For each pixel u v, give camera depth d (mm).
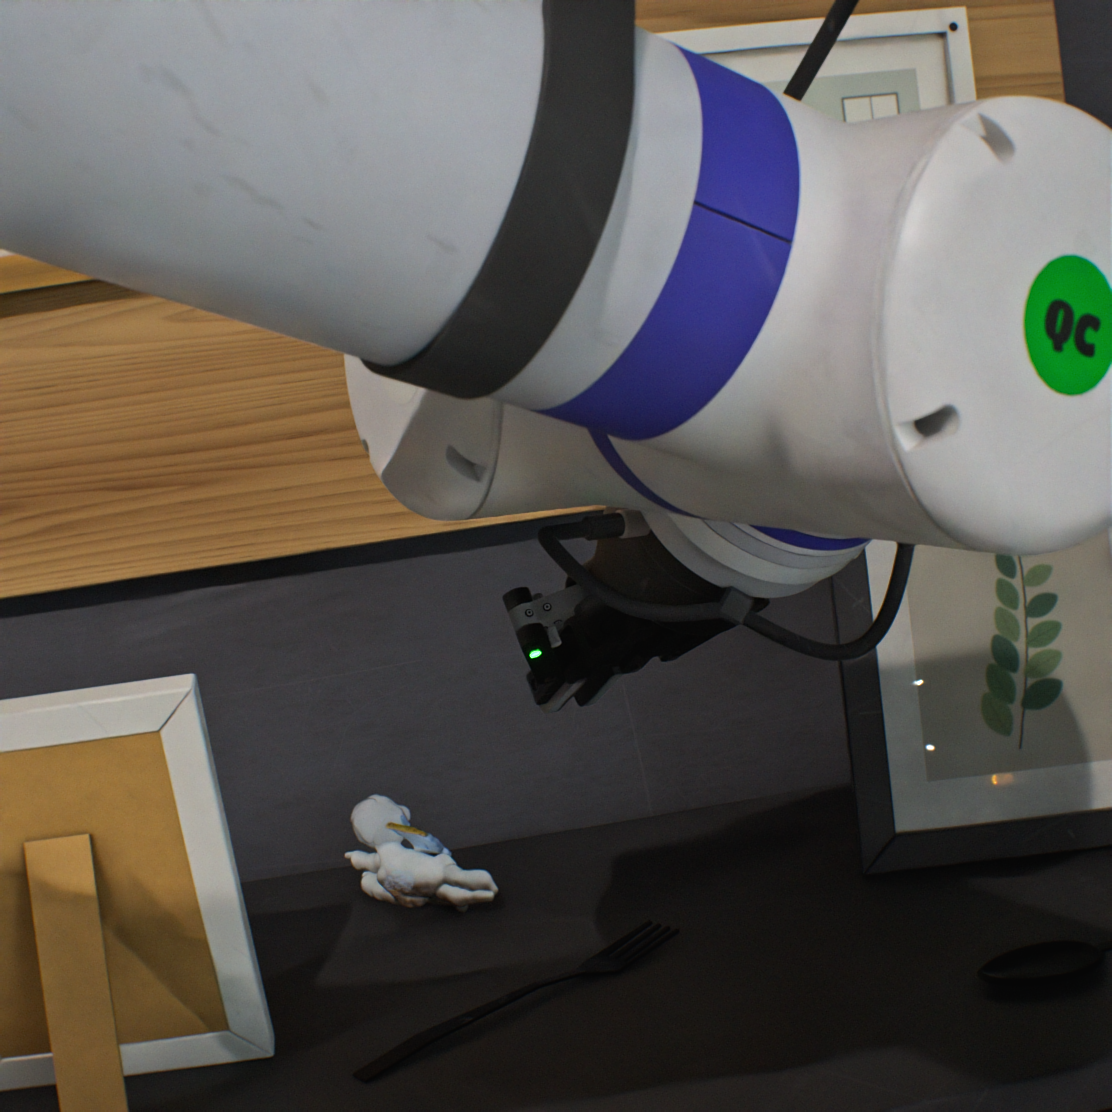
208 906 764
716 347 346
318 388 1009
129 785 739
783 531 601
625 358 342
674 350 344
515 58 311
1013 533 352
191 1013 785
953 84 1014
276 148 291
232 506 1013
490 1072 758
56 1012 729
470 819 1085
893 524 368
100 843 747
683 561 636
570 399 354
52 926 735
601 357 341
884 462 346
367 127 297
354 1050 797
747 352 349
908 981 793
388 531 1028
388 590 1056
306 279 312
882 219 335
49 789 735
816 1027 760
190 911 765
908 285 331
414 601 1059
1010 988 768
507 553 1062
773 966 832
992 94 1038
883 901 894
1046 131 345
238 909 767
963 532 352
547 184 312
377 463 512
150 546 1009
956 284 335
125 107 278
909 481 347
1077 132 350
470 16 308
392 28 297
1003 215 340
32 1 265
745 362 351
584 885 977
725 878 959
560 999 827
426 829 1082
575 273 321
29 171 281
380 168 300
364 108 295
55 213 290
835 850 978
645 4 1001
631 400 354
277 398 1007
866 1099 687
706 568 633
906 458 341
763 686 1098
